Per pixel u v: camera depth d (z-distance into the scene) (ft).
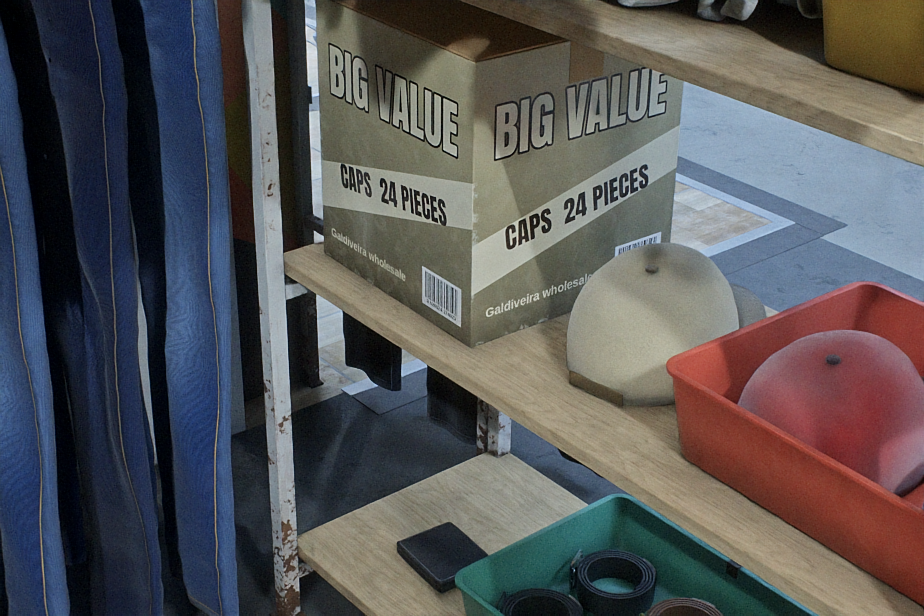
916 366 5.080
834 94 3.751
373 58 5.382
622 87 5.360
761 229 10.653
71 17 4.970
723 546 4.417
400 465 7.954
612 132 5.417
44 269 6.110
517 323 5.494
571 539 6.409
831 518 4.286
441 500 6.994
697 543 6.238
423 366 8.870
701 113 12.764
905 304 5.072
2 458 5.571
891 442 4.418
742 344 4.852
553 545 6.345
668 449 4.823
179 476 6.218
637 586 6.245
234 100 7.705
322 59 5.671
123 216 5.261
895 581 4.170
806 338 4.684
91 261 5.349
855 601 4.155
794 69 3.920
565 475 7.888
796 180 11.481
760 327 4.886
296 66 7.776
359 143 5.623
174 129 5.432
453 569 6.441
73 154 5.201
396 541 6.709
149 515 5.997
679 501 4.567
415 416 8.391
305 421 8.331
